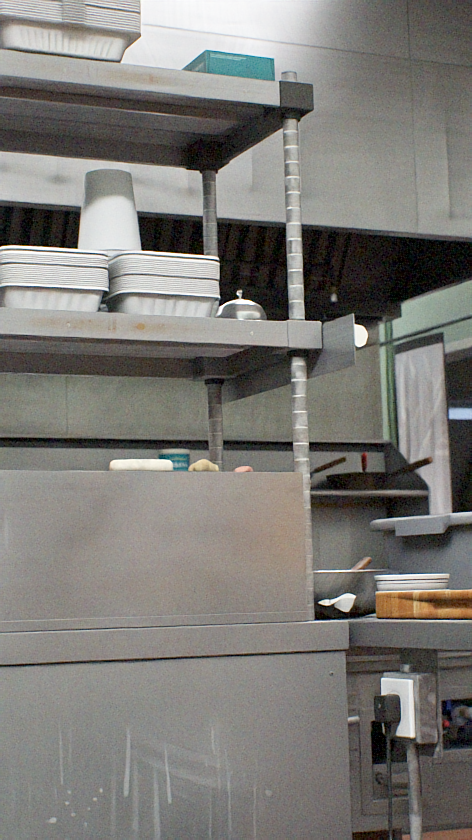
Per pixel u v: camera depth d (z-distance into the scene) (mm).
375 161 4393
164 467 2439
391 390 7832
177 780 2311
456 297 7338
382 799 4387
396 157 4423
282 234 5277
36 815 2220
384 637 2368
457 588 2718
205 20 4229
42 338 2499
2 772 2207
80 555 2292
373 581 2688
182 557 2357
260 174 4238
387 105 4430
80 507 2301
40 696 2241
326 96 4351
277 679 2395
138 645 2304
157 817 2292
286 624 2405
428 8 4528
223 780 2340
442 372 7188
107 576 2306
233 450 5366
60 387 5168
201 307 2483
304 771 2396
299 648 2409
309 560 2492
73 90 2552
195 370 2837
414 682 2309
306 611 2430
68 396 5176
